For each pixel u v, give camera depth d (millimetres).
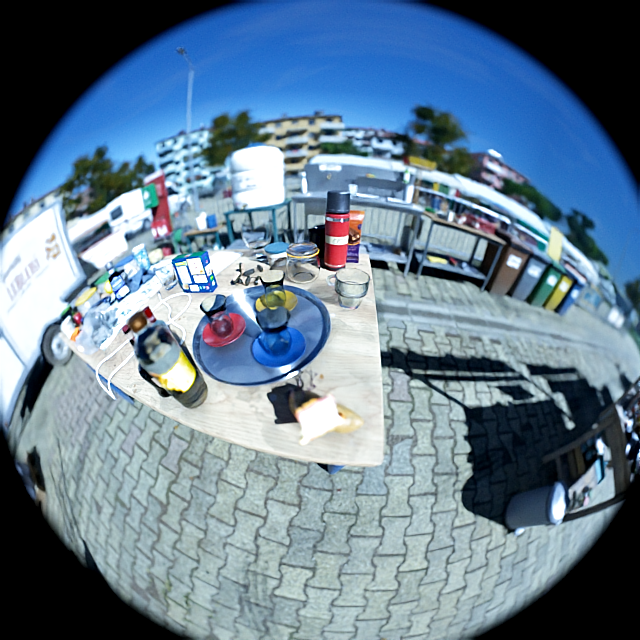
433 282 2230
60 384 680
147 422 836
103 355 323
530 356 1349
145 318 174
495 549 297
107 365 304
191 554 337
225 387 320
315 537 552
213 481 696
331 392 328
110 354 331
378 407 309
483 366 1288
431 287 2126
